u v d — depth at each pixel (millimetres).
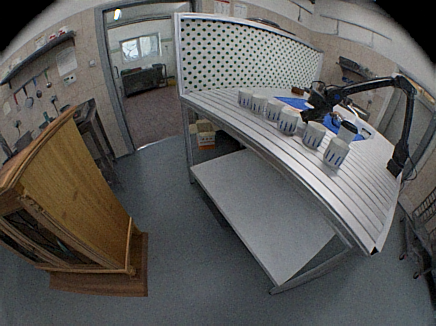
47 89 673
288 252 984
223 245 1261
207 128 2001
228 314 967
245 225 1100
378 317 766
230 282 1097
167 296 1029
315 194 409
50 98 755
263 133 568
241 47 753
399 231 1279
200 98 828
